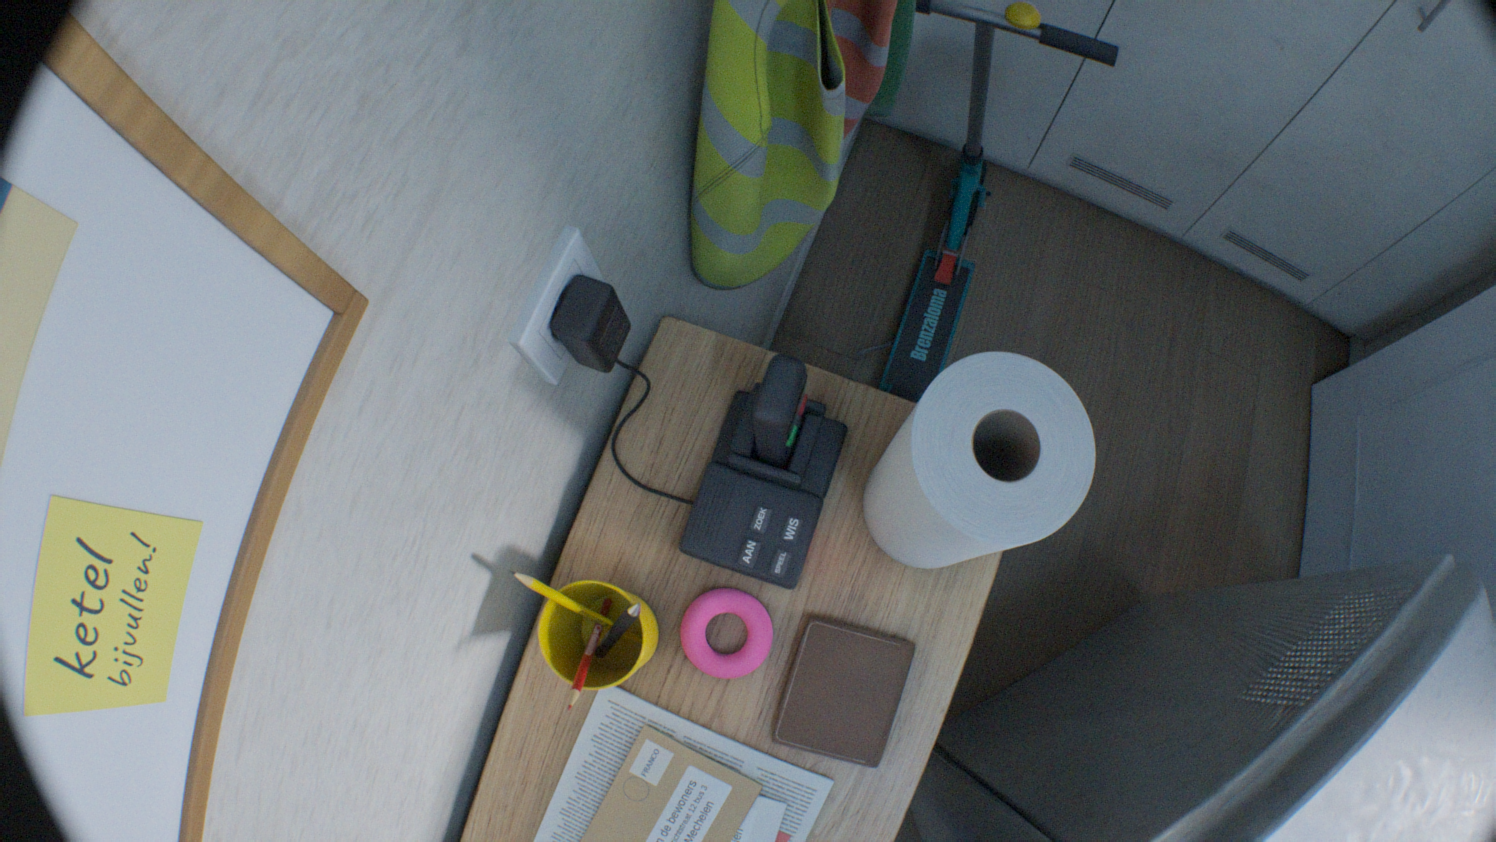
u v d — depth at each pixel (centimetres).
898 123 166.6
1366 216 112.7
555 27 32.9
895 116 157.2
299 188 21.1
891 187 164.5
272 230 19.1
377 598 36.0
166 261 15.4
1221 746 60.1
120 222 13.1
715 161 53.9
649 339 72.0
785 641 59.9
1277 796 46.6
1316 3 77.7
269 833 27.7
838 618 60.4
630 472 63.2
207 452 19.7
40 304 10.9
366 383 29.8
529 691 58.5
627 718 57.6
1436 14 60.4
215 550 21.1
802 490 60.2
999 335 155.9
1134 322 157.3
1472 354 92.5
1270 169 118.2
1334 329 158.4
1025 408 40.9
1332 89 91.3
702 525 59.2
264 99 17.5
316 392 24.5
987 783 90.9
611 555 61.5
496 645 57.3
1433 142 85.1
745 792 55.6
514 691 58.4
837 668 57.7
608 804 55.1
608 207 49.9
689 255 74.6
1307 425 151.8
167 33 12.4
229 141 16.8
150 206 14.0
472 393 40.5
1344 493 131.2
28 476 11.6
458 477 42.1
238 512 22.1
